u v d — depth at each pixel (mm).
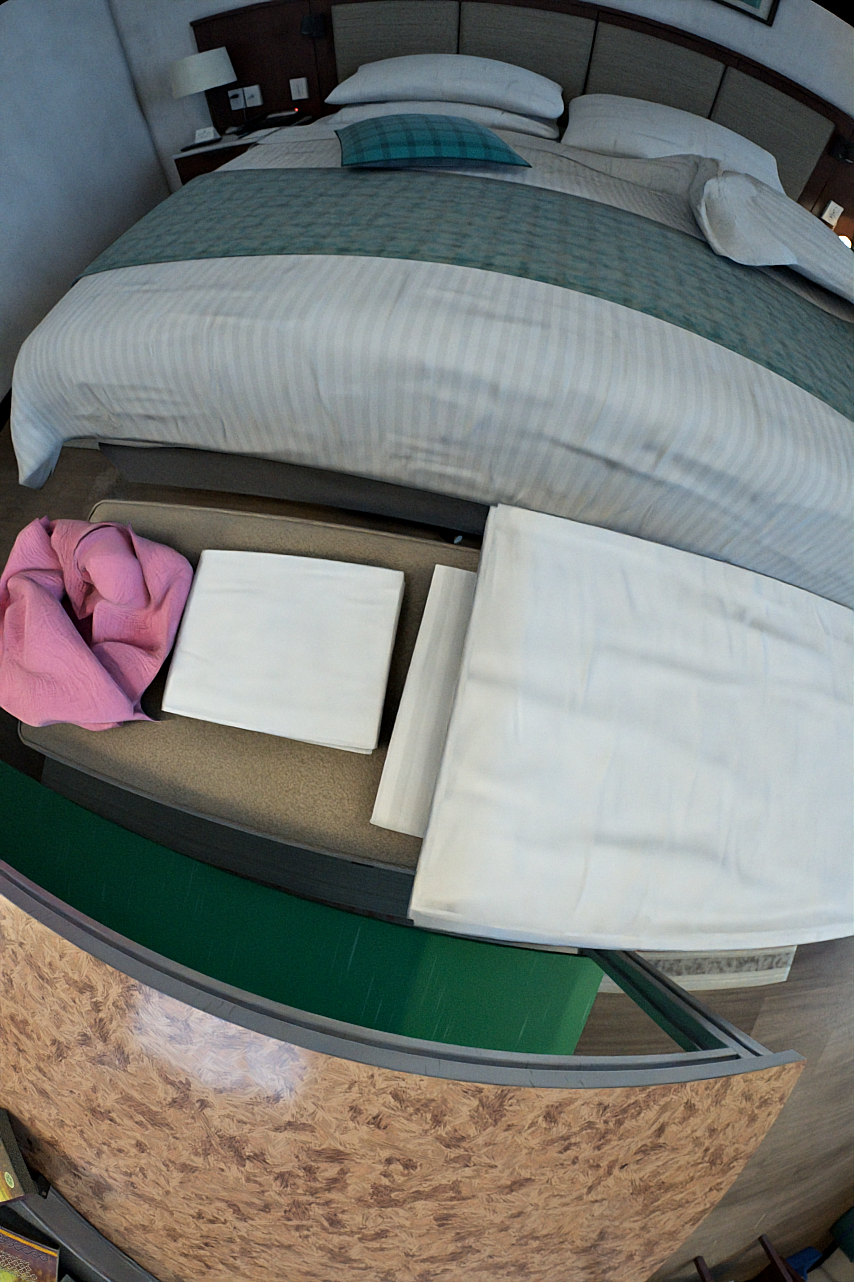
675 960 840
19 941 245
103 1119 205
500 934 400
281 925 682
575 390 489
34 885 314
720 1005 805
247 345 517
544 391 501
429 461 675
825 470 450
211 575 528
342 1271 159
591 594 472
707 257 565
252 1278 146
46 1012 230
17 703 458
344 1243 175
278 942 674
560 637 462
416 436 626
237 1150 207
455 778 431
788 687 435
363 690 493
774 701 432
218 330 505
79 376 568
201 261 543
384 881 909
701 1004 385
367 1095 227
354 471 739
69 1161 180
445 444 629
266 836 514
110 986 242
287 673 499
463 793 427
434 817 425
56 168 743
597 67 590
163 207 616
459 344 484
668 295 510
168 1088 221
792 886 377
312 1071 231
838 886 370
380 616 511
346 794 512
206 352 530
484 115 749
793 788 406
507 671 454
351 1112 222
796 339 510
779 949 822
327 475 850
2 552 1119
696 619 462
